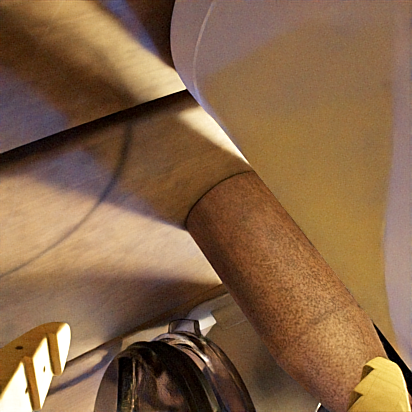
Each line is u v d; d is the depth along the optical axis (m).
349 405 0.094
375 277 0.071
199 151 0.140
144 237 0.161
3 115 0.093
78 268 0.153
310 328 0.137
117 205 0.138
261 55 0.078
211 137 0.138
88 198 0.129
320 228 0.079
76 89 0.099
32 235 0.127
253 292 0.148
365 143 0.067
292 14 0.074
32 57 0.087
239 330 0.253
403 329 0.070
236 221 0.153
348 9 0.069
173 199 0.153
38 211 0.121
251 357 0.245
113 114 0.118
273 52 0.076
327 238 0.079
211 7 0.084
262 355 0.248
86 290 0.167
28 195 0.115
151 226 0.158
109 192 0.132
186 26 0.090
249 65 0.080
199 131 0.133
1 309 0.146
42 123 0.101
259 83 0.079
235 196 0.157
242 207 0.155
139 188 0.138
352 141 0.069
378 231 0.068
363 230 0.070
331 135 0.071
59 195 0.121
